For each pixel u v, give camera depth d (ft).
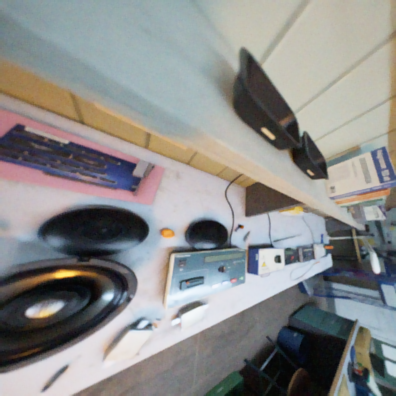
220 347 3.346
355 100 0.765
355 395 3.323
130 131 0.945
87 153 0.821
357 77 0.657
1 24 0.178
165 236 1.031
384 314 6.620
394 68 0.626
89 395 1.913
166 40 0.328
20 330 0.513
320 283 8.626
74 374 0.670
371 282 7.515
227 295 1.356
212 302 1.233
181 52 0.354
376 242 7.563
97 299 0.654
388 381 6.380
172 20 0.354
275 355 4.605
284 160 0.692
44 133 0.730
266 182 0.659
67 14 0.209
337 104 0.785
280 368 3.975
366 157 1.059
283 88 0.698
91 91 0.257
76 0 0.220
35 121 0.722
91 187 0.819
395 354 6.382
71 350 0.677
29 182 0.675
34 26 0.183
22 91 0.690
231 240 1.530
